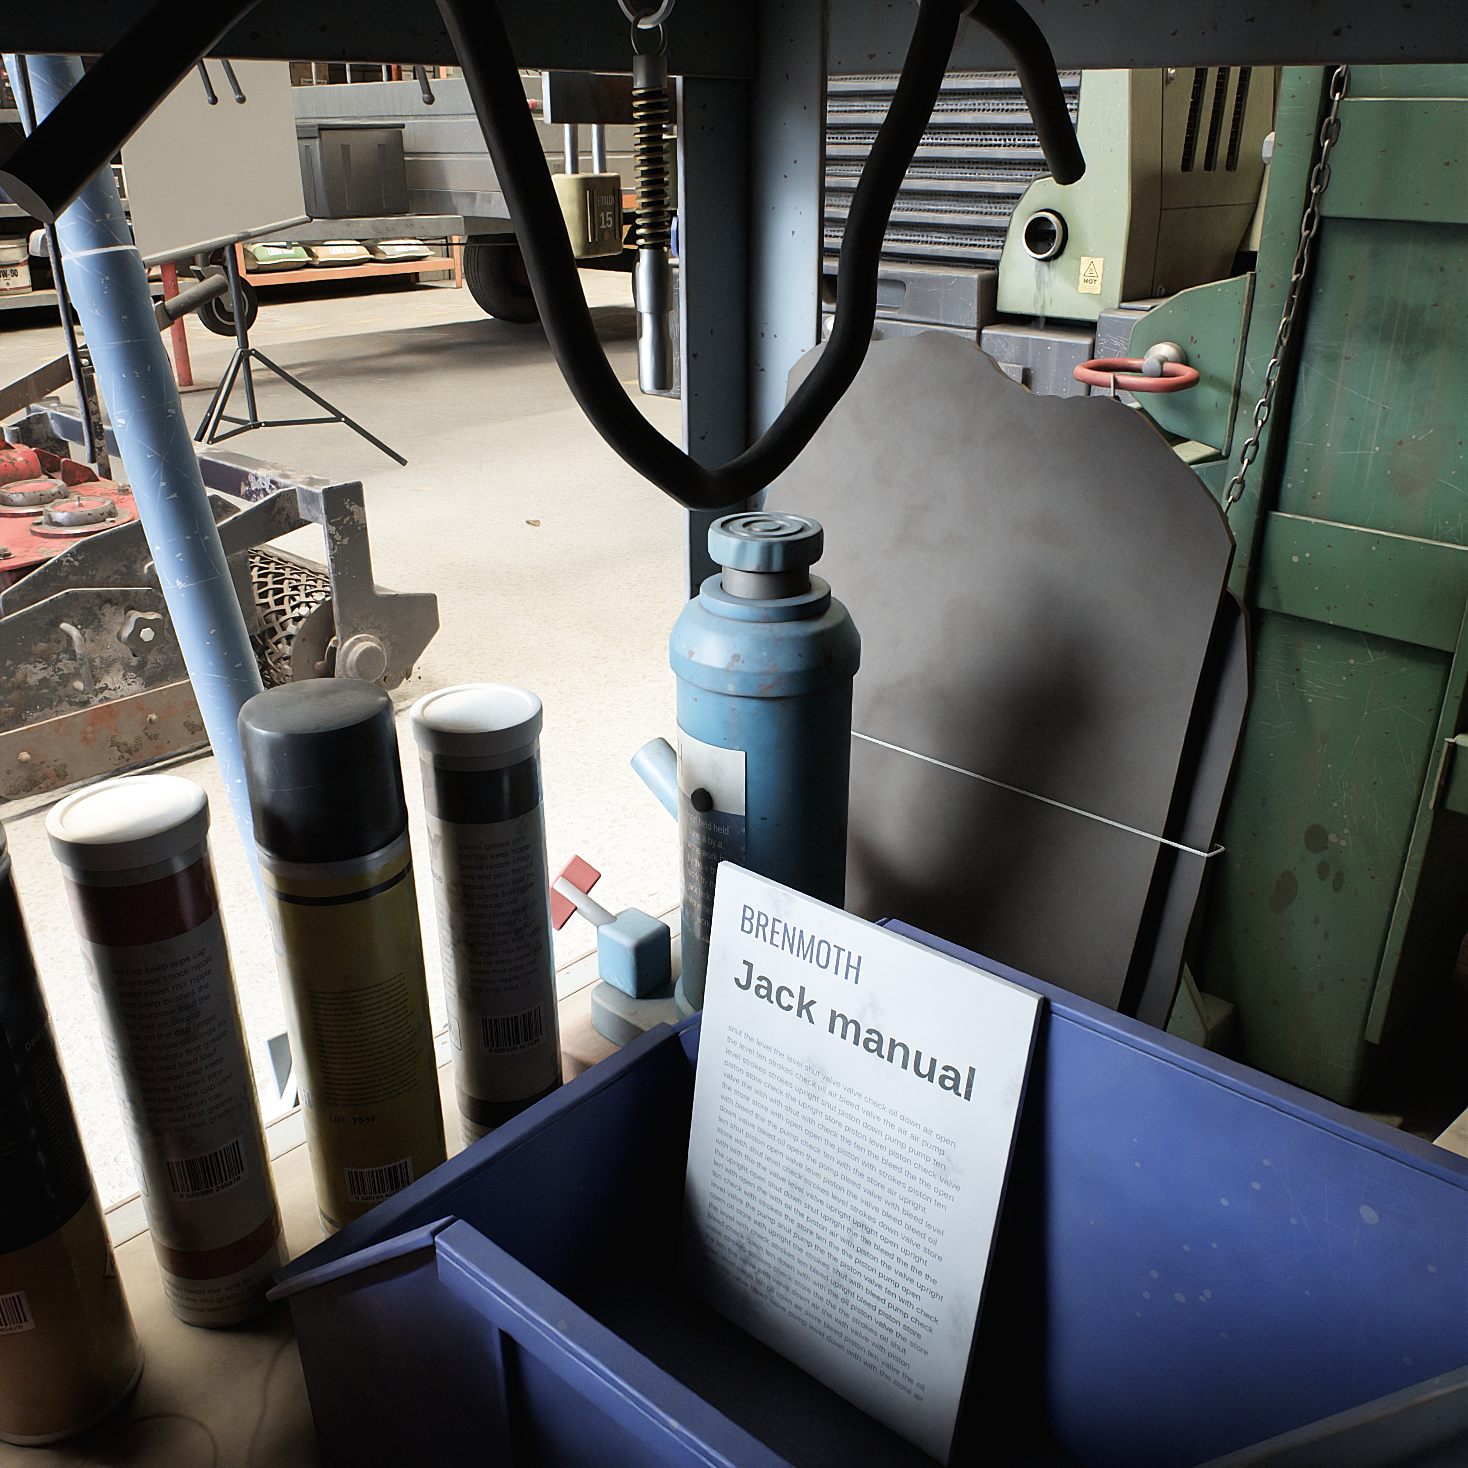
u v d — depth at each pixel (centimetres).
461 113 407.5
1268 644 96.0
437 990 121.6
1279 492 92.2
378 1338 43.6
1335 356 86.8
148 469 72.9
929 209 241.0
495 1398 39.1
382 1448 46.7
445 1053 77.9
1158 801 67.9
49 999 119.9
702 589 63.2
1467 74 76.9
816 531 61.6
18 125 545.4
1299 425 89.8
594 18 67.1
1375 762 93.3
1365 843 95.6
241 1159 57.3
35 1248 50.6
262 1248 59.6
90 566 151.5
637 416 43.4
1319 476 89.9
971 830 75.4
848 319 49.5
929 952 49.3
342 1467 50.2
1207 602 65.1
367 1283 42.7
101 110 29.4
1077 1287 50.2
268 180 306.6
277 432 348.7
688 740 64.4
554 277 40.0
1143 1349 49.0
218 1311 59.2
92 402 181.0
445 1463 43.3
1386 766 92.8
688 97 73.9
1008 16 51.0
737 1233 58.4
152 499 73.4
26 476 173.7
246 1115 57.2
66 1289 52.1
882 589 77.6
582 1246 60.6
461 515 272.4
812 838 65.2
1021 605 71.8
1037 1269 51.3
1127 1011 71.8
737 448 84.9
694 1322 59.7
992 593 72.9
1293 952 102.1
